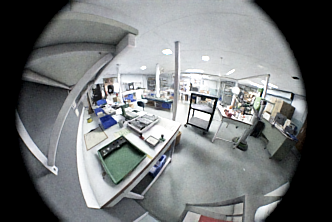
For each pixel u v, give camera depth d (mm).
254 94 2462
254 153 735
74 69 157
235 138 1316
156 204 476
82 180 130
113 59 176
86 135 479
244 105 922
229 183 517
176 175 857
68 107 89
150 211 388
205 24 424
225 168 772
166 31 754
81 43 58
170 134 587
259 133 1020
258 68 688
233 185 458
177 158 1149
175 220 278
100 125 673
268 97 1411
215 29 444
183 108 3604
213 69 2705
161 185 723
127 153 394
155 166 999
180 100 5123
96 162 286
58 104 170
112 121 673
